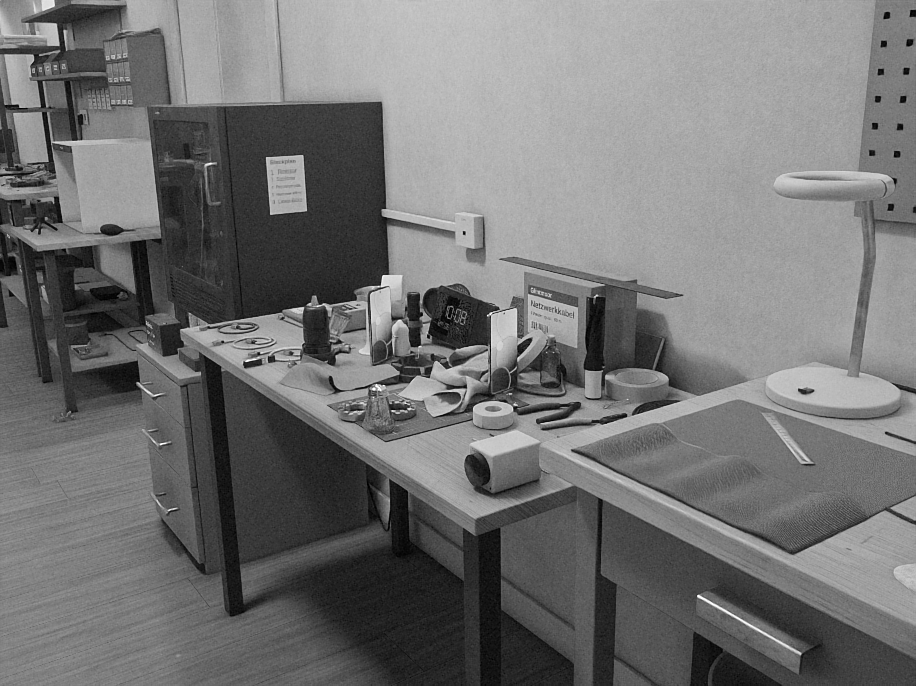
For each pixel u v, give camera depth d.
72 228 4.105
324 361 1.857
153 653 2.228
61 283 4.415
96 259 5.715
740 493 0.982
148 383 2.638
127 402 4.041
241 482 2.580
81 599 2.472
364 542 2.752
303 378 1.770
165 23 3.848
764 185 1.497
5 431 3.721
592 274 1.753
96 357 4.032
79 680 2.131
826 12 1.354
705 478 1.007
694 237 1.640
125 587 2.528
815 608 0.834
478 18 2.055
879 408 1.205
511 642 2.244
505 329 1.663
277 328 2.193
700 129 1.587
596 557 1.154
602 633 1.193
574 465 1.093
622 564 1.104
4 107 5.218
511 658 2.181
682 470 1.046
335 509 2.784
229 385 2.494
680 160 1.636
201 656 2.212
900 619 0.763
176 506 2.666
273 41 2.946
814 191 1.127
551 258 1.986
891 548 0.872
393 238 2.548
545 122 1.925
